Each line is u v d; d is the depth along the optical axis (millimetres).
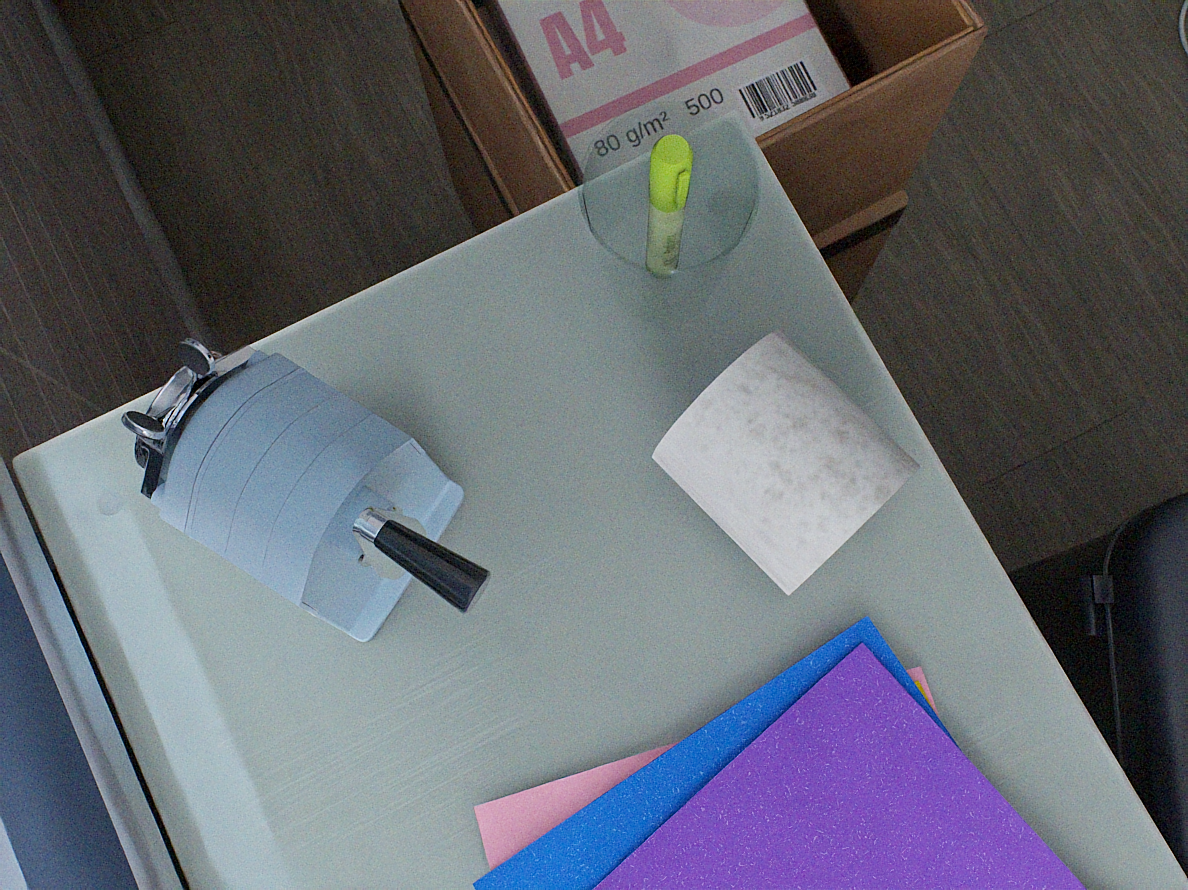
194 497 472
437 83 1148
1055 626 894
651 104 961
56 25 1518
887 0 915
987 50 1553
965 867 538
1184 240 1500
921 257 1501
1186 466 1446
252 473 461
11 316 815
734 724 554
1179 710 726
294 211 1524
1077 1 1564
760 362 520
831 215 1025
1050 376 1469
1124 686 763
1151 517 757
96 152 1408
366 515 430
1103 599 777
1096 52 1550
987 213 1511
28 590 440
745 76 965
